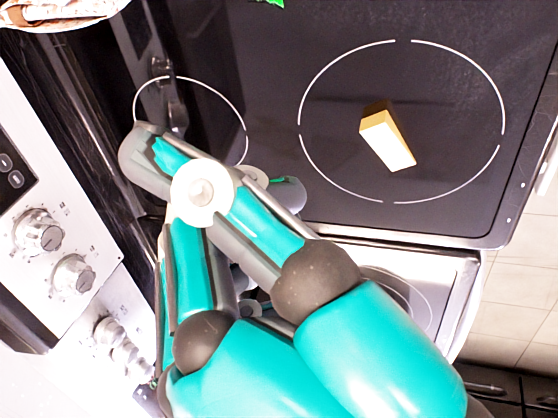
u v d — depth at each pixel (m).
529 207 1.718
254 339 0.064
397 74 0.462
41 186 0.530
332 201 0.628
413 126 0.504
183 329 0.067
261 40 0.472
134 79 0.552
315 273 0.064
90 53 0.539
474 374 2.592
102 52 0.534
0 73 0.455
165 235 0.085
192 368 0.065
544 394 2.473
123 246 0.788
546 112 0.452
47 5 0.396
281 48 0.473
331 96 0.501
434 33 0.423
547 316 2.197
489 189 0.544
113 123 0.619
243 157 0.606
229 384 0.061
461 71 0.444
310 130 0.544
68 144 0.599
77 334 0.672
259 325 0.066
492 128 0.482
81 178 0.631
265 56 0.484
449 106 0.475
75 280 0.573
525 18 0.394
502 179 0.529
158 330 0.085
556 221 1.737
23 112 0.487
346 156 0.561
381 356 0.059
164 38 0.499
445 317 0.772
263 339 0.064
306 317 0.065
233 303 0.073
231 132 0.578
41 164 0.523
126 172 0.077
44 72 0.544
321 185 0.610
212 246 0.080
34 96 0.536
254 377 0.060
